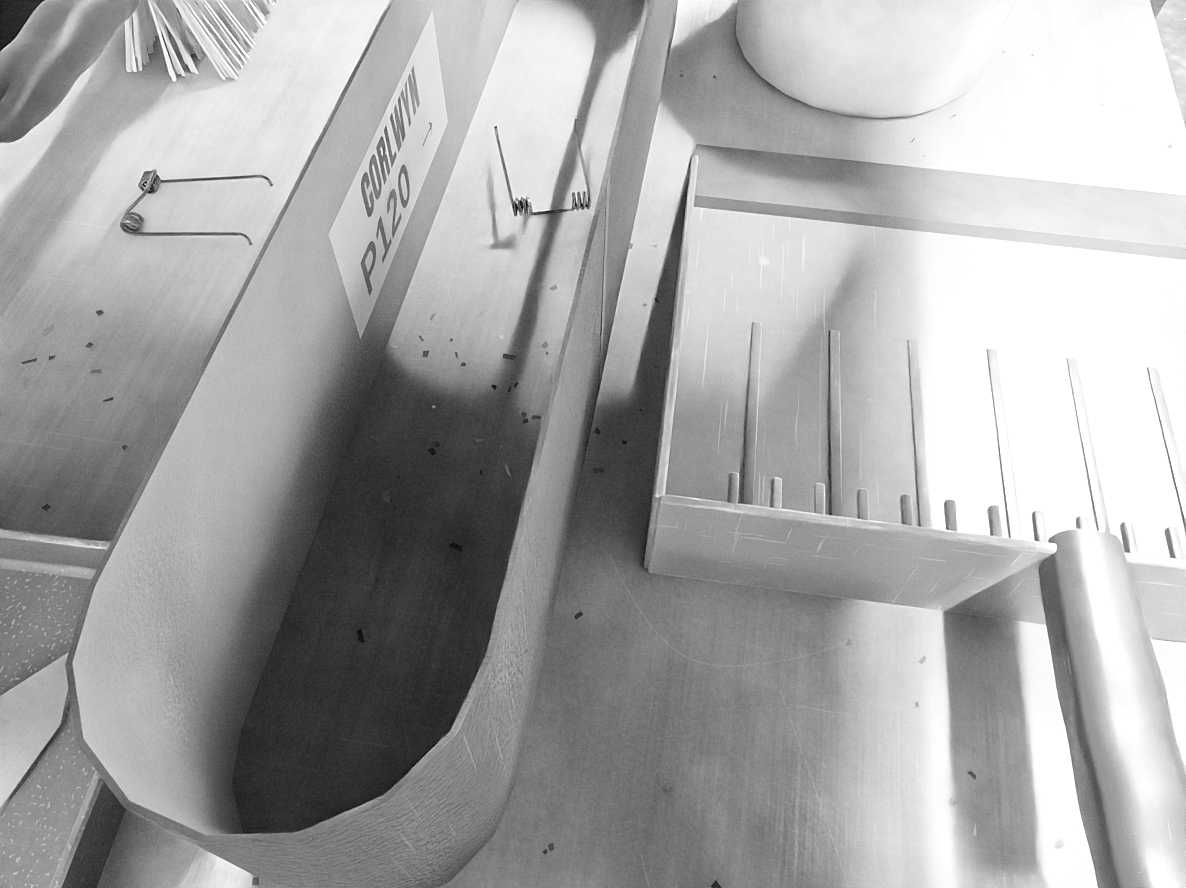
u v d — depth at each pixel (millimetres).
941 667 287
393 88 317
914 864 256
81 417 332
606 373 347
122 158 407
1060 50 465
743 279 369
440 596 297
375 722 274
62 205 391
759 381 342
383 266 334
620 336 357
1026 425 334
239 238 382
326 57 450
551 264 377
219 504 237
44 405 334
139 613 207
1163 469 324
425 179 369
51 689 272
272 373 257
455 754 182
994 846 259
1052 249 382
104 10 355
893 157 418
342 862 188
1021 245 382
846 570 282
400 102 326
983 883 253
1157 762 216
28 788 259
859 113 428
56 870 231
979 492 318
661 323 361
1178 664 289
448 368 347
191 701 237
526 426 333
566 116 429
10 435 327
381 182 319
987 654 290
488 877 252
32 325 355
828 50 404
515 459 326
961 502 316
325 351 293
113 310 360
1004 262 377
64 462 321
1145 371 348
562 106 433
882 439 329
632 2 481
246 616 264
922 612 297
